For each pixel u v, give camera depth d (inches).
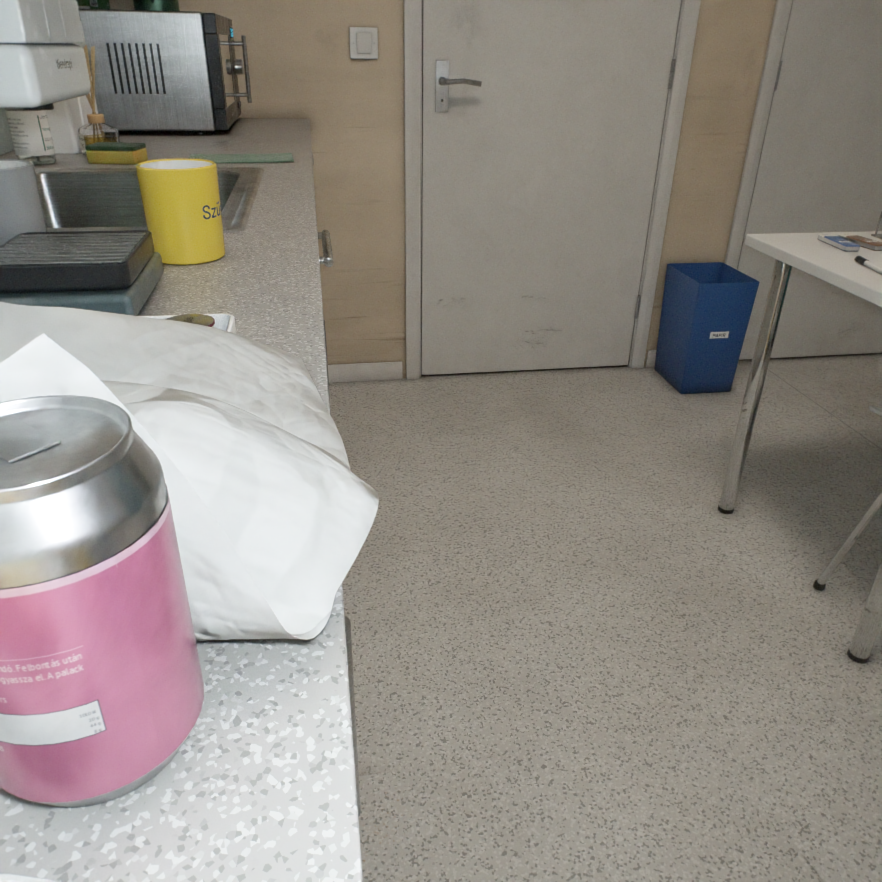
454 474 85.97
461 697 56.52
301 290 27.73
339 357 107.36
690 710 55.79
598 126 98.18
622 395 106.45
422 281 104.16
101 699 7.96
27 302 22.54
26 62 19.70
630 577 69.74
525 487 83.70
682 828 47.31
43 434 7.90
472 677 58.33
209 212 30.17
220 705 10.31
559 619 64.43
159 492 8.08
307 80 89.98
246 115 90.68
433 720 54.54
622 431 96.40
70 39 23.07
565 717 55.00
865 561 72.57
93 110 57.56
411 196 97.86
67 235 26.08
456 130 95.52
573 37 92.64
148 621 8.11
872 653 61.43
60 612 7.29
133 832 8.64
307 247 33.60
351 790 9.17
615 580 69.30
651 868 44.96
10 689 7.57
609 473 86.79
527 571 70.27
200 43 68.92
